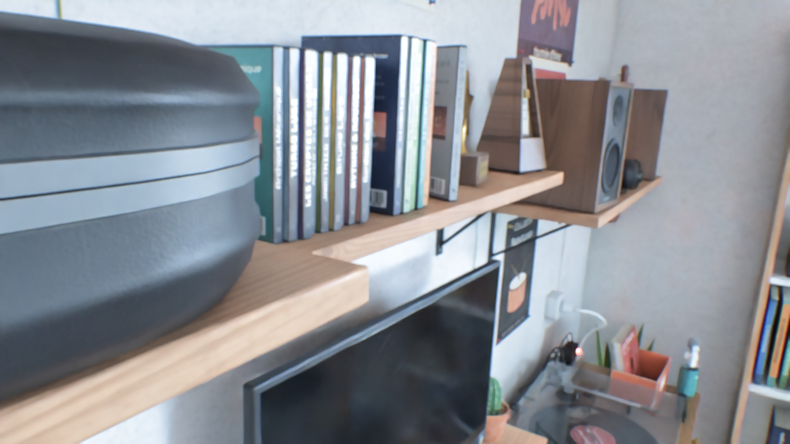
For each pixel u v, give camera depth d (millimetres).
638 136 1596
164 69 180
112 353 182
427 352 807
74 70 153
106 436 556
